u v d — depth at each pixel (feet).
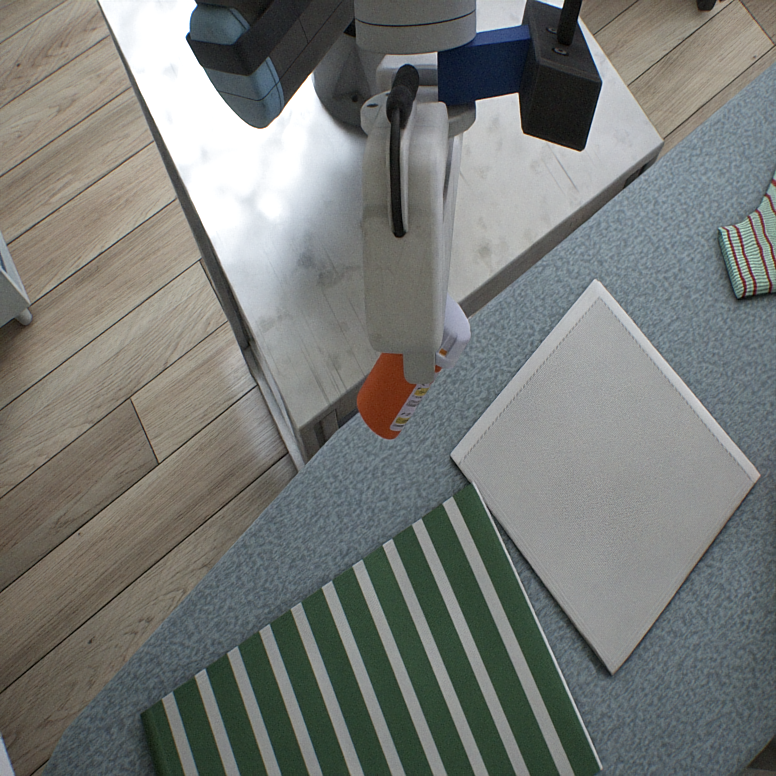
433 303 1.053
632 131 2.453
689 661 1.989
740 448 2.147
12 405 5.305
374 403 1.463
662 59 6.088
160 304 5.514
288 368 2.233
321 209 2.378
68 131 5.917
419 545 2.049
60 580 4.974
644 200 2.366
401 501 2.108
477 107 2.480
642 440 2.139
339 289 2.303
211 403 5.304
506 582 2.012
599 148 2.436
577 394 2.177
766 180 2.384
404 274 1.043
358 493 2.114
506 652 1.969
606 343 2.220
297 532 2.085
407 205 1.009
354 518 2.095
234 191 2.396
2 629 4.889
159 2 2.600
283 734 1.919
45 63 6.092
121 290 5.545
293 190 2.397
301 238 2.350
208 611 2.028
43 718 4.741
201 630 2.014
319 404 2.202
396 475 2.128
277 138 2.450
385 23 1.127
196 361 5.390
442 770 1.896
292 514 2.099
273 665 1.965
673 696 1.966
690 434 2.144
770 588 2.040
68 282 5.564
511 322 2.254
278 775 1.893
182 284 5.557
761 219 2.316
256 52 1.791
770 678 1.977
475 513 2.062
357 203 2.383
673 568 2.037
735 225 2.322
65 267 5.596
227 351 5.410
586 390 2.181
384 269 1.044
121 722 1.952
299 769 1.897
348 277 2.313
